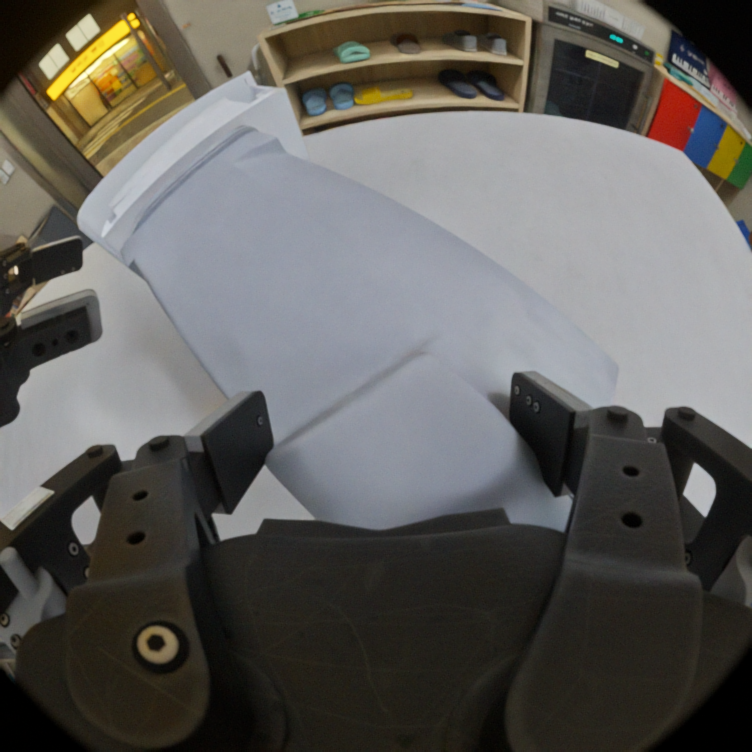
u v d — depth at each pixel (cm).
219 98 18.8
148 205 17.4
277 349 12.4
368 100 81.3
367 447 7.5
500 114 34.7
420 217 16.1
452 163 32.1
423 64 81.4
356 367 11.6
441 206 30.2
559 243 27.0
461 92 76.6
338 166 34.6
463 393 7.7
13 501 31.7
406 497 7.1
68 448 30.7
